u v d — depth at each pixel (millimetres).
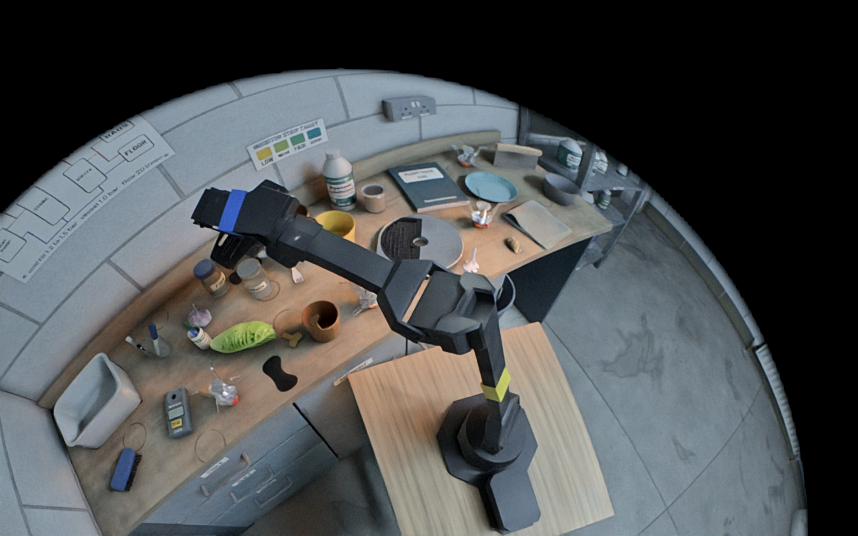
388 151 678
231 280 809
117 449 859
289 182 693
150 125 305
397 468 785
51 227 422
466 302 355
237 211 325
